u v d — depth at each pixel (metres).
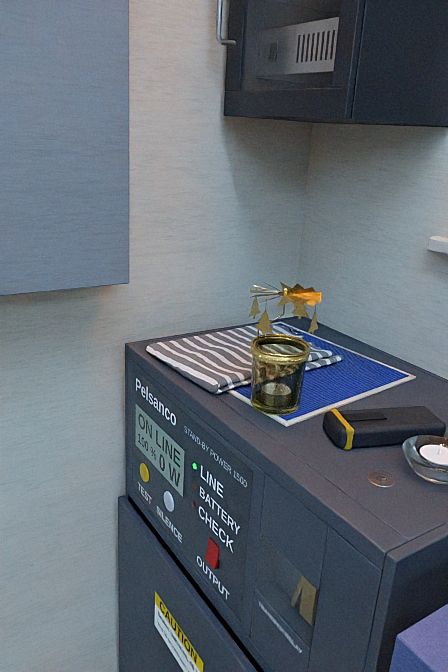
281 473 0.593
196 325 1.012
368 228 0.937
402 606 0.504
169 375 0.799
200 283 0.989
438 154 0.809
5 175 0.661
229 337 0.920
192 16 0.834
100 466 0.994
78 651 1.101
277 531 0.615
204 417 0.718
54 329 0.869
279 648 0.645
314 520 0.557
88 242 0.741
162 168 0.883
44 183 0.688
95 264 0.756
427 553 0.498
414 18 0.689
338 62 0.675
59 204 0.705
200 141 0.904
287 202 1.037
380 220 0.914
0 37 0.615
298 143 1.009
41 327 0.857
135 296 0.927
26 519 0.947
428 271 0.850
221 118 0.912
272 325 0.989
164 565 0.856
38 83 0.650
